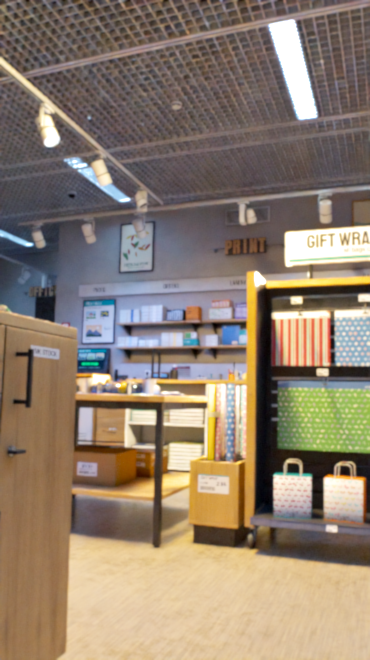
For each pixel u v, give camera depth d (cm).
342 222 696.5
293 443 287.5
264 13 390.3
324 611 188.3
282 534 297.4
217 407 295.3
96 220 825.1
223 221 753.4
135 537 284.8
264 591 207.8
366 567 239.4
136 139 593.8
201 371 737.1
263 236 730.9
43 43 431.2
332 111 529.4
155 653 154.7
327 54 434.1
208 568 235.3
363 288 289.6
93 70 464.3
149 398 273.7
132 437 523.0
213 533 273.5
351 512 253.5
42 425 128.0
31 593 122.0
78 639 162.4
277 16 390.9
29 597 121.3
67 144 612.8
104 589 206.2
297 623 177.8
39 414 127.0
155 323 747.5
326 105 515.4
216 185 717.0
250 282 282.3
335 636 167.9
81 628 170.4
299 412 288.4
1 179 707.2
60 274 836.1
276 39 418.8
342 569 236.3
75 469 305.8
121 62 452.3
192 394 528.2
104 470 300.9
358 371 285.5
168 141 592.8
